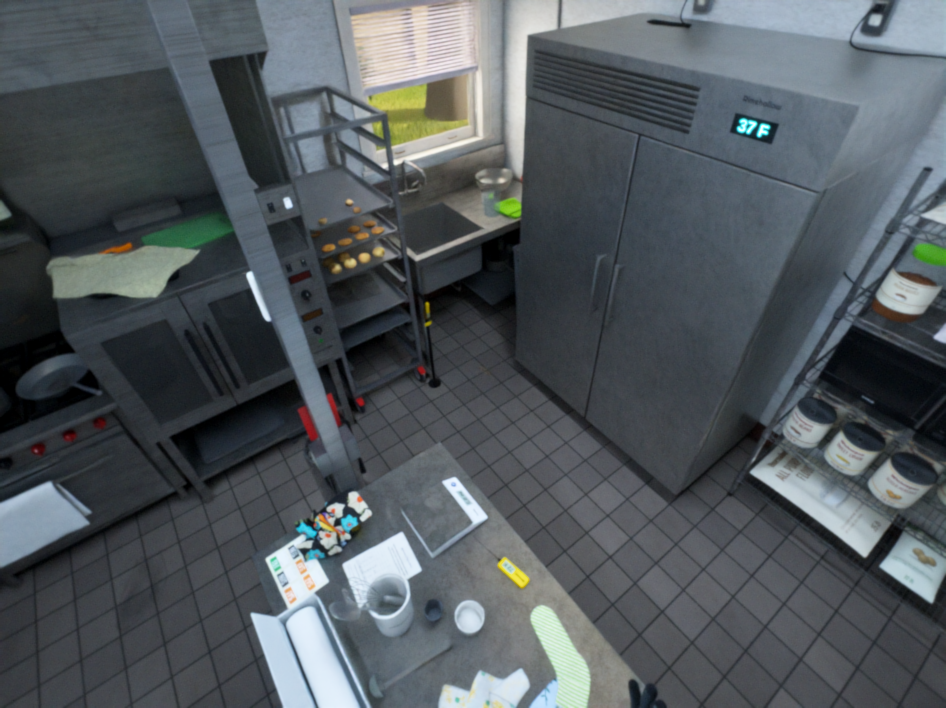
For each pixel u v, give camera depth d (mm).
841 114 1285
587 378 2727
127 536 2593
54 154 2189
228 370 2204
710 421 2117
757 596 2278
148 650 2185
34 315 2383
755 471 2519
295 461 2916
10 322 2340
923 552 2141
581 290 2449
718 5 2110
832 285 2122
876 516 2293
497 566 1538
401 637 1396
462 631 1373
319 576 1528
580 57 1872
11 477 2027
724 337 1875
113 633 2242
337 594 1489
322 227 2318
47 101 2085
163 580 2415
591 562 2418
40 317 2403
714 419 2133
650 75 1672
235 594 2355
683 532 2519
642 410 2455
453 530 1576
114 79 2176
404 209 3387
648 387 2347
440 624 1418
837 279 2119
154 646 2197
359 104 2345
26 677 2121
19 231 2088
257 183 2552
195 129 925
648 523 2561
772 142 1449
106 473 2278
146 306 1911
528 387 3307
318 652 1286
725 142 1561
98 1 1274
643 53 1727
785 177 1460
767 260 1611
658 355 2202
